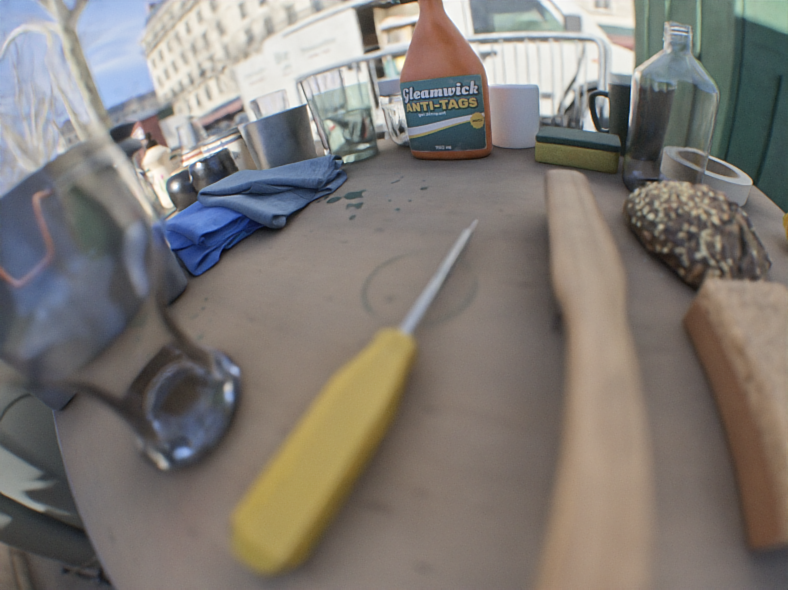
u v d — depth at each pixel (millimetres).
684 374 89
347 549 71
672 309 115
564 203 139
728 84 371
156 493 84
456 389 111
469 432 97
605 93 279
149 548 64
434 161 339
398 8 2486
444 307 147
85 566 324
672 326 108
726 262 100
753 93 330
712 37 363
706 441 66
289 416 112
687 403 80
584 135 263
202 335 162
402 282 168
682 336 102
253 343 150
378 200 268
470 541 68
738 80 340
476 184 263
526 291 145
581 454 52
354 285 174
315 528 69
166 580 55
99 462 93
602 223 121
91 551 347
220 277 215
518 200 225
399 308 152
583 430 56
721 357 74
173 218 297
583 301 86
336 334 145
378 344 112
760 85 303
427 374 119
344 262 195
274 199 284
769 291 72
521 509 72
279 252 225
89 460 93
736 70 327
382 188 292
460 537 70
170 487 87
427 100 290
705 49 418
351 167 381
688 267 118
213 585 58
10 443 199
